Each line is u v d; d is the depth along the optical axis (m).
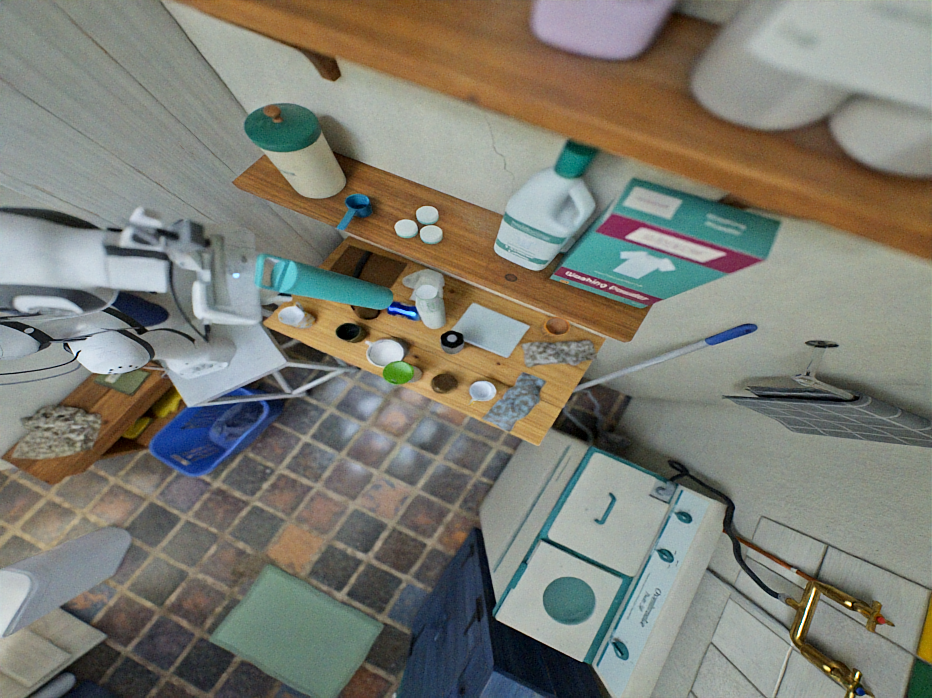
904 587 0.566
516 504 1.220
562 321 0.945
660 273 0.413
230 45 0.460
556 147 0.395
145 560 1.531
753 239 0.328
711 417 1.211
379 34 0.220
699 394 1.189
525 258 0.520
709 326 0.667
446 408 1.761
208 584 1.509
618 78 0.213
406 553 1.563
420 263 1.067
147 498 1.606
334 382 1.786
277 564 1.540
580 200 0.364
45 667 1.244
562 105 0.206
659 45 0.223
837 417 0.606
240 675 1.417
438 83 0.225
